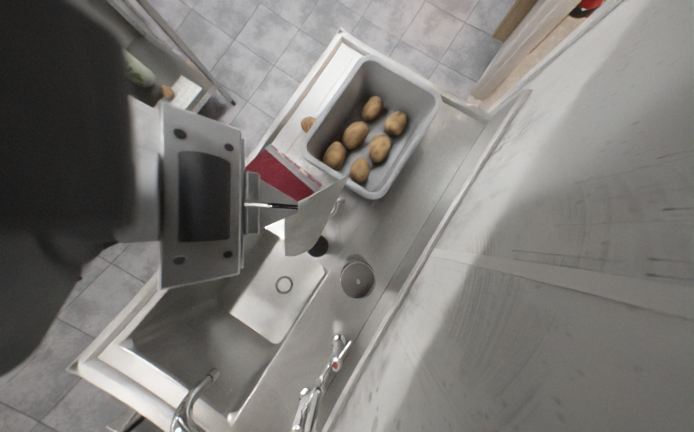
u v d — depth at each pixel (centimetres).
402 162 47.7
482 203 38.5
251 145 155.2
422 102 53.5
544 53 163.4
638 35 32.0
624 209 18.2
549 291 18.9
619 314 14.8
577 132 28.5
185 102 135.7
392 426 27.0
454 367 23.0
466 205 44.3
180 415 28.7
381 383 34.5
